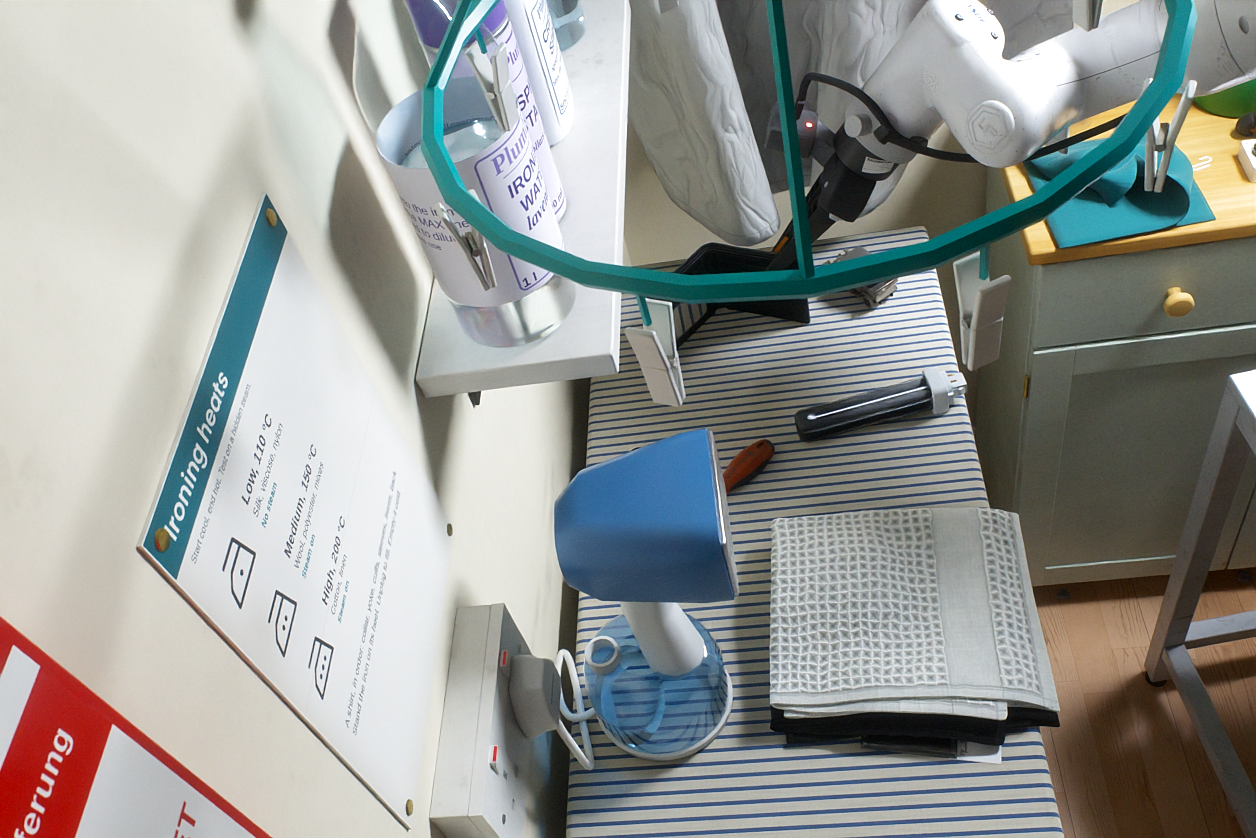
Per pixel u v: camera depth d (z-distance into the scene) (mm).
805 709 901
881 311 1186
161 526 444
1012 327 1514
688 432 752
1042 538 1707
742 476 1064
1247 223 1239
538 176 680
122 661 414
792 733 908
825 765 893
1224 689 1719
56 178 409
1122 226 1264
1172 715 1711
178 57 501
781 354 1177
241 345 522
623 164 863
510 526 930
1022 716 873
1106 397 1465
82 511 402
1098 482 1604
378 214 718
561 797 989
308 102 633
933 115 954
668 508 711
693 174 1197
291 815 522
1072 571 1775
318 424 592
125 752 339
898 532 974
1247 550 1719
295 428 566
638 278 393
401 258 750
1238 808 1488
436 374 744
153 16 485
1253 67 789
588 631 1015
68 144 418
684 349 1211
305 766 541
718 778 904
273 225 565
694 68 1066
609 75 924
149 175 468
